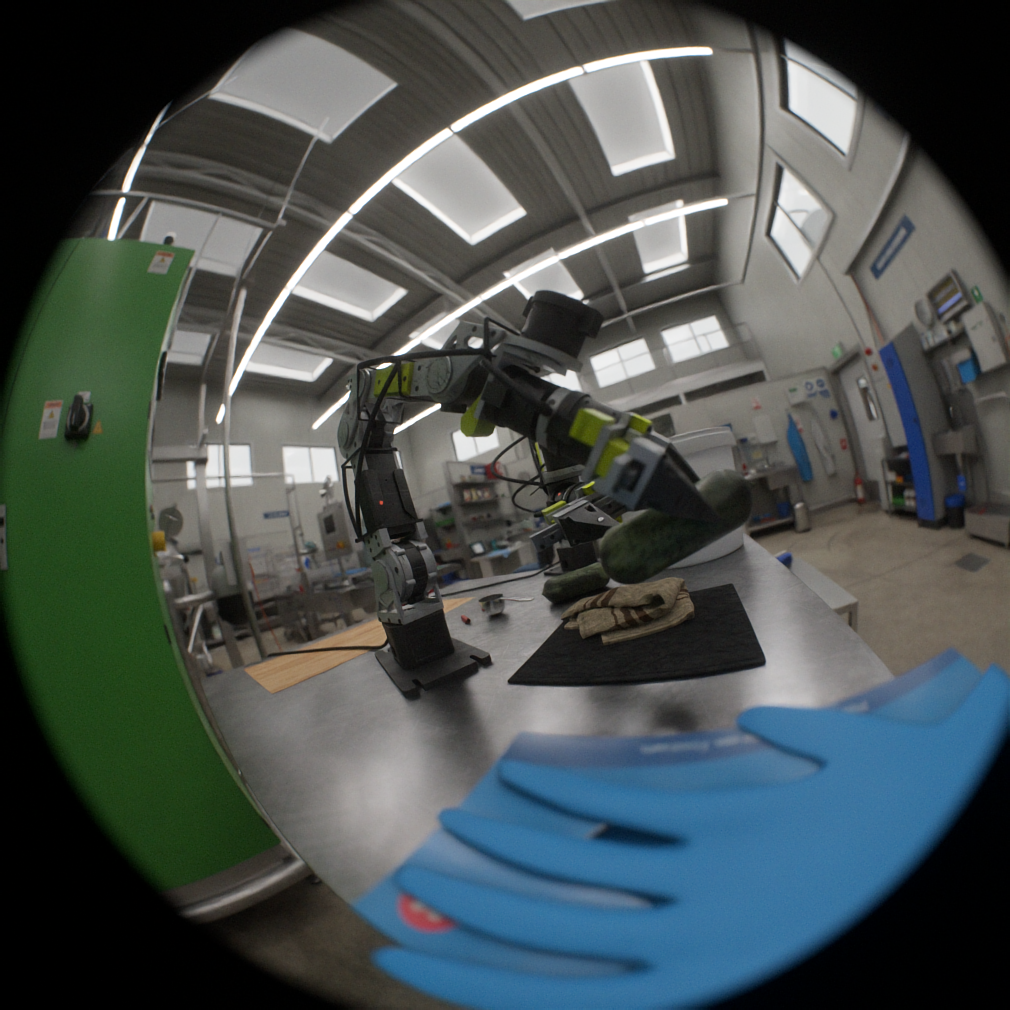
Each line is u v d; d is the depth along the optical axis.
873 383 2.223
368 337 6.632
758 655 0.216
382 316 6.068
